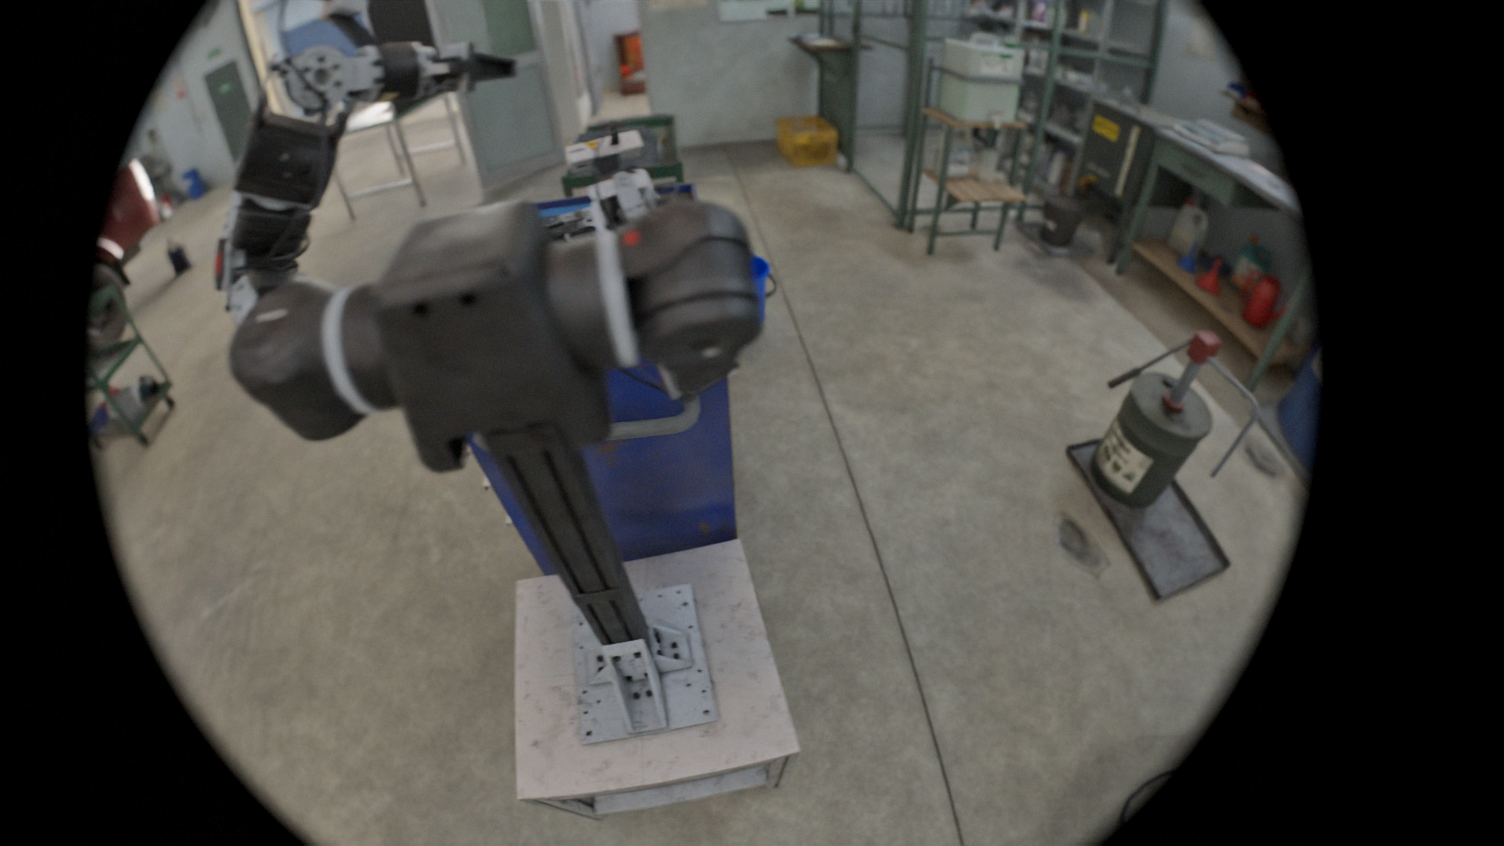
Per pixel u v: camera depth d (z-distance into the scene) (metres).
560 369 0.334
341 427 0.355
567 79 4.812
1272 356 1.530
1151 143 2.090
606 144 0.602
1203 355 1.117
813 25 3.925
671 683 0.778
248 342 0.296
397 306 0.281
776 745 0.698
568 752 0.703
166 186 6.837
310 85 0.334
